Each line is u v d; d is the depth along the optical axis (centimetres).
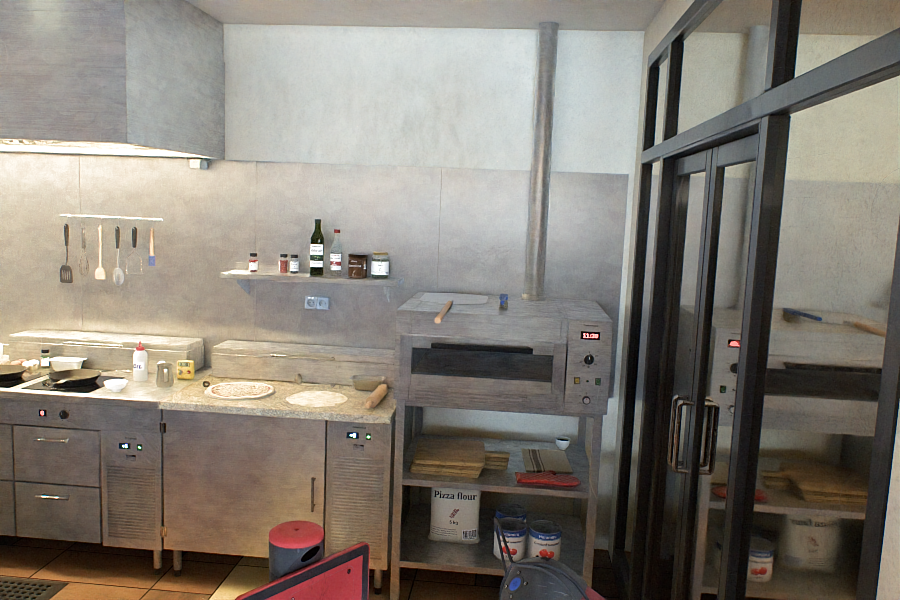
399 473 348.6
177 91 354.5
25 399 359.5
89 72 309.7
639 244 373.4
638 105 390.4
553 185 398.9
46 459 365.4
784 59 179.1
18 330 439.0
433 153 403.7
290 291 420.0
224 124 412.0
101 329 433.8
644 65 380.2
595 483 340.0
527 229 403.0
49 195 427.2
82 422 361.2
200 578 370.2
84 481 364.8
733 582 195.5
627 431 385.2
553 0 336.1
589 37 388.8
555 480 346.8
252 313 423.8
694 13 268.9
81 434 362.0
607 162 395.4
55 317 435.7
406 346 333.3
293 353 398.6
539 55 377.7
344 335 420.0
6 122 315.7
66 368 400.7
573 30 389.1
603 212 398.1
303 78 405.8
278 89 407.8
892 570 113.7
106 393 362.4
